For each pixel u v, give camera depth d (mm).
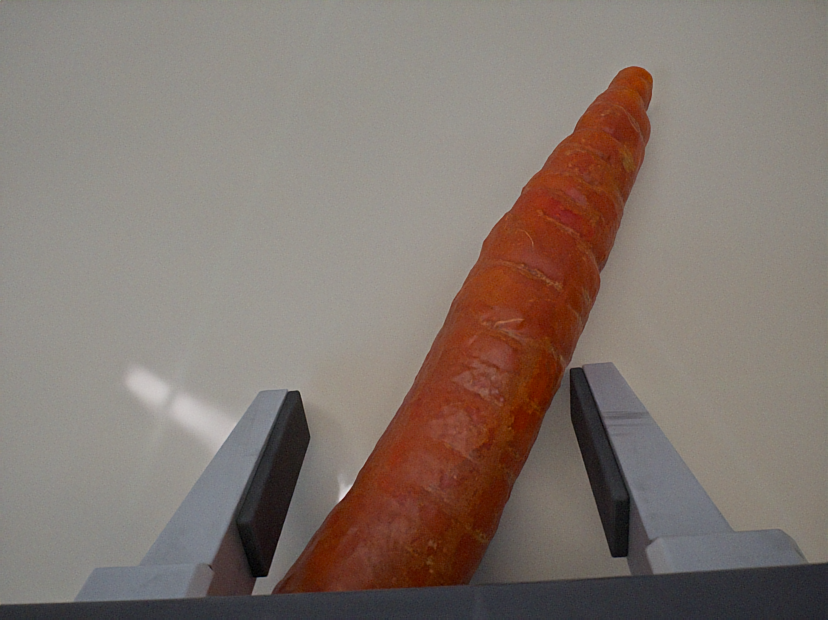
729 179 123
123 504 112
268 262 125
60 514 112
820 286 115
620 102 113
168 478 113
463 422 92
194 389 118
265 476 86
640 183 124
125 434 116
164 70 143
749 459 106
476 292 100
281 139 134
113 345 122
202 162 134
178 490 112
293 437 99
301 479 111
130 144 137
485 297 98
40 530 111
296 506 109
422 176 129
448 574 87
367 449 112
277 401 102
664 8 138
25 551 110
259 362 118
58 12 152
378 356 117
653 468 77
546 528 105
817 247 117
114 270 127
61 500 113
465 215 125
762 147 125
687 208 122
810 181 122
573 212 103
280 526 89
